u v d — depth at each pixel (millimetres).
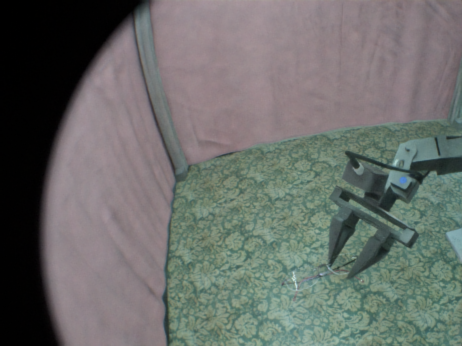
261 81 803
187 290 638
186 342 557
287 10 635
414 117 1126
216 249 718
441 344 596
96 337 281
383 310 644
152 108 678
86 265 305
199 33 583
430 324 626
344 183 883
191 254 702
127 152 511
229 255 709
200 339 567
